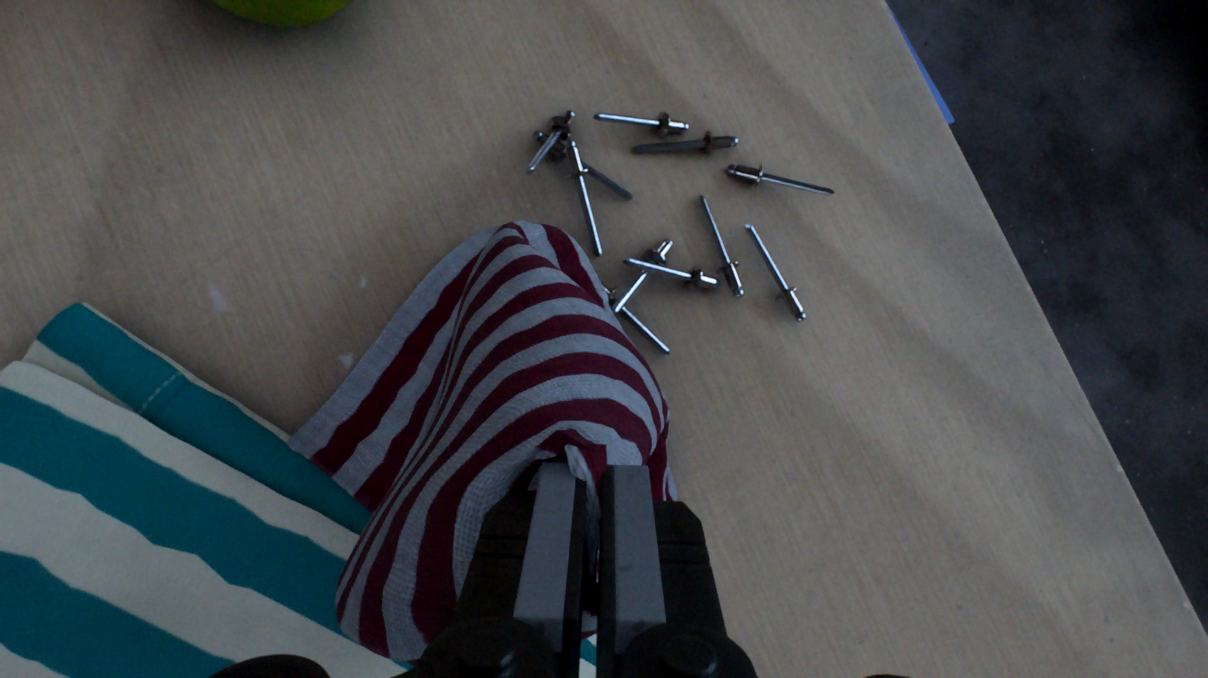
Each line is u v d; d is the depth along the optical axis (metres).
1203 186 1.470
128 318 0.217
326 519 0.209
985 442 0.294
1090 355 1.293
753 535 0.258
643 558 0.082
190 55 0.239
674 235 0.275
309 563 0.206
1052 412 0.307
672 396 0.261
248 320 0.227
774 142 0.296
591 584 0.096
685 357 0.265
